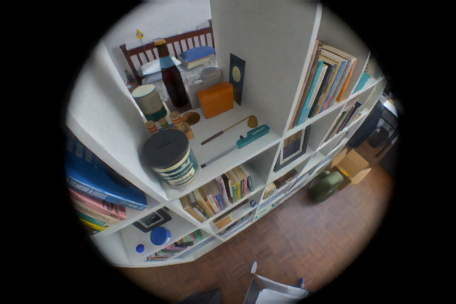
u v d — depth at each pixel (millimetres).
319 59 287
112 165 184
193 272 1299
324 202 1635
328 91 393
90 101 167
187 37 2491
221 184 434
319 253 1323
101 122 180
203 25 2611
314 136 742
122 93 359
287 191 1281
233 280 1247
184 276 1276
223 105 470
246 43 356
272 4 235
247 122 454
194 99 459
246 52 374
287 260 1320
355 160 1671
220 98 445
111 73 322
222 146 407
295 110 365
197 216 519
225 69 520
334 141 1025
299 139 692
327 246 1353
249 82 428
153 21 2148
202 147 408
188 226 600
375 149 2019
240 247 1425
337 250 1313
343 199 1631
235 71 456
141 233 584
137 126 373
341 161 1854
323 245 1364
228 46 432
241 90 467
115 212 269
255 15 284
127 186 284
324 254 1310
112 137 196
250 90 443
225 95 447
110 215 261
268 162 555
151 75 2298
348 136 1242
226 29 397
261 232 1500
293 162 759
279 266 1294
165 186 343
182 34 2370
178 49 2697
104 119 193
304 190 1744
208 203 485
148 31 2219
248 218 1195
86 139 142
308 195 1702
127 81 2518
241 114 483
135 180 226
